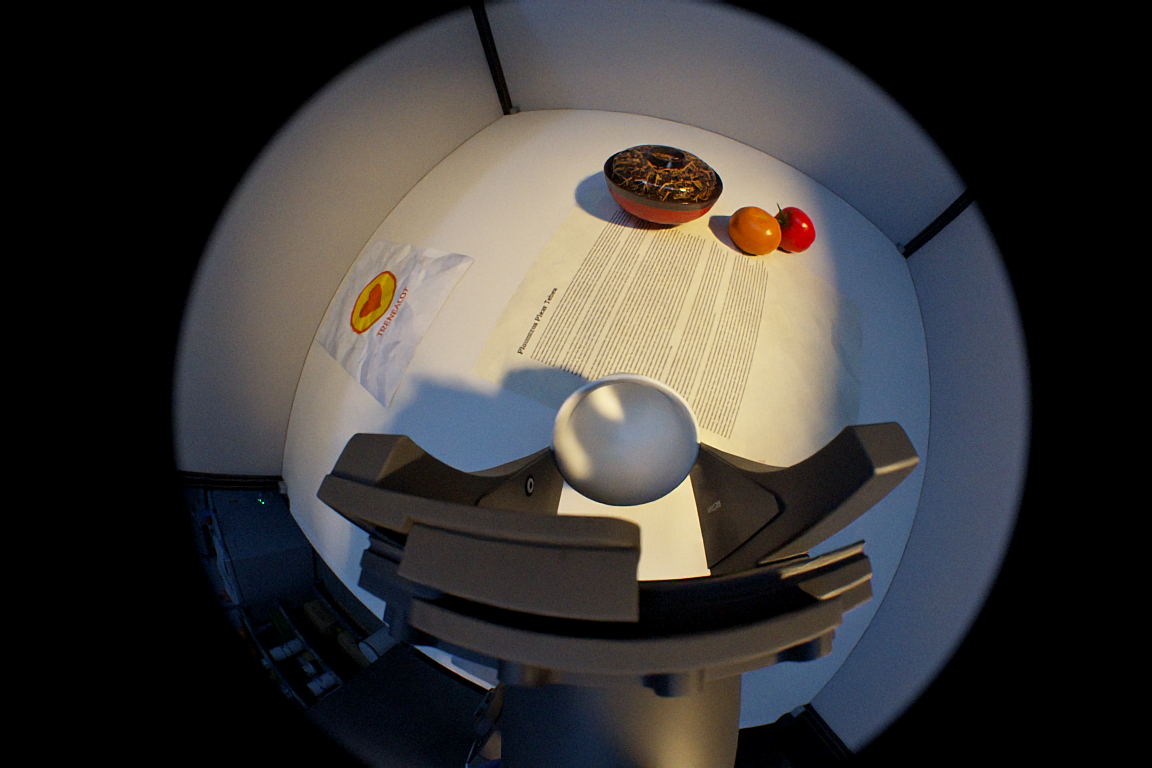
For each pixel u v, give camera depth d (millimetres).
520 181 285
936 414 196
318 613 646
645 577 210
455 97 206
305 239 165
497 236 268
